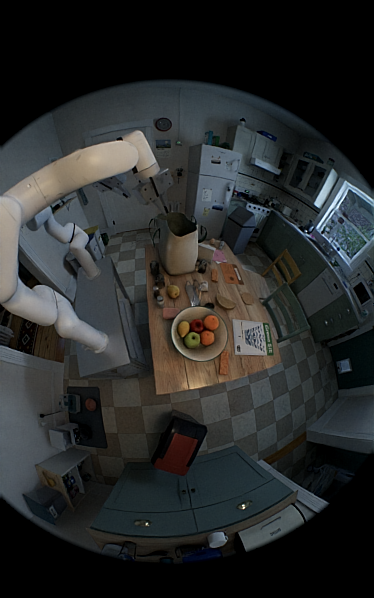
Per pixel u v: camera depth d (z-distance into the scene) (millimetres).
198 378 569
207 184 1224
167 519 207
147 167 191
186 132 698
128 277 1799
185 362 601
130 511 252
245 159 899
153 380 1241
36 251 878
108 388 1191
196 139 807
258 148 647
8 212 60
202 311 640
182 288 779
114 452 891
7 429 315
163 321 688
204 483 490
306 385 1106
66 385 1165
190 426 707
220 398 1153
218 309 720
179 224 799
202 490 423
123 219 2125
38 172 67
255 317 700
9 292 130
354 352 766
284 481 344
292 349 1335
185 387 553
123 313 1270
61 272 1372
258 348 617
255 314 709
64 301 409
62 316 362
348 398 680
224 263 886
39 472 313
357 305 614
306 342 1365
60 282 1346
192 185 1395
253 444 893
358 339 706
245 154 817
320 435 584
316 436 633
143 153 151
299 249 1319
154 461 574
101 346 614
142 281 1762
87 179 126
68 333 376
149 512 259
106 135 582
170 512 260
